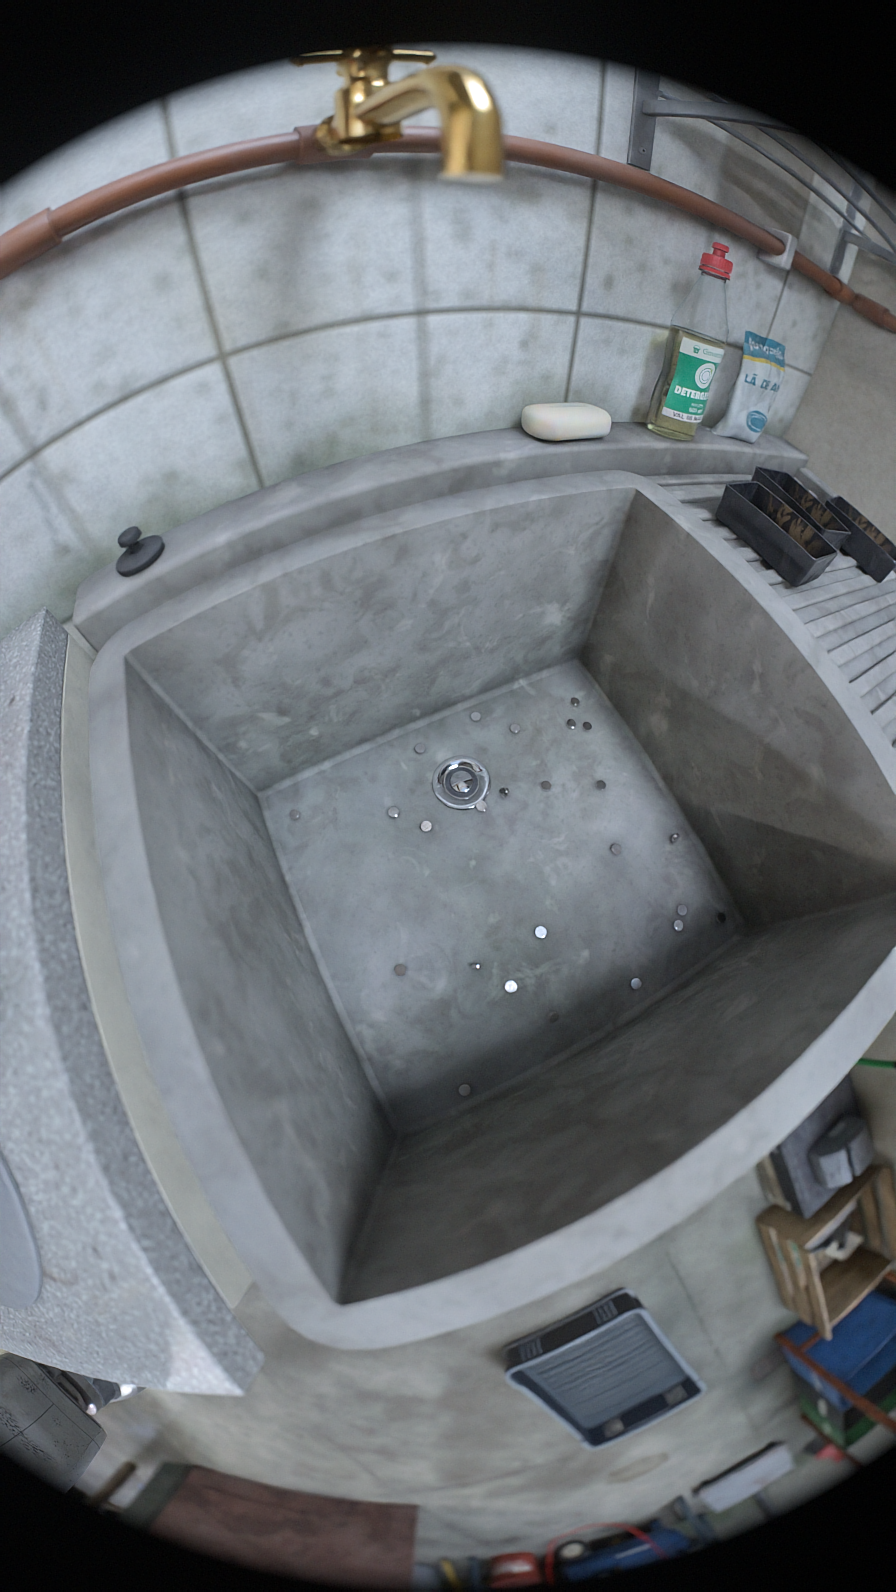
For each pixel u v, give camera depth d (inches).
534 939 17.76
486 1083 15.80
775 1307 22.56
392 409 10.76
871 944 8.44
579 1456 15.08
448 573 14.14
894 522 12.46
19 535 7.81
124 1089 7.22
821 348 9.21
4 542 7.61
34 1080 5.62
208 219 3.02
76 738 10.95
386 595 13.88
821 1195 23.34
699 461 14.04
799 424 14.08
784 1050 7.46
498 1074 15.91
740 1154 6.16
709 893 18.19
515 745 20.78
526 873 18.71
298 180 2.78
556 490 12.76
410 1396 21.88
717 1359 20.54
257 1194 6.16
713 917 17.80
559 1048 16.20
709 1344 21.98
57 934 7.48
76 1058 6.33
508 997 16.98
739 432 13.41
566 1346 21.97
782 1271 23.22
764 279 6.19
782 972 11.25
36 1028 6.00
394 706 19.42
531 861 18.88
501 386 11.05
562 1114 11.15
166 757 11.55
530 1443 17.35
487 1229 6.91
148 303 4.51
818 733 10.97
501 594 16.10
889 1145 22.01
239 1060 8.33
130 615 10.83
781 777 13.14
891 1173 20.29
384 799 19.93
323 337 7.68
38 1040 5.92
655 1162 6.65
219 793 15.02
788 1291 21.77
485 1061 16.11
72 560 9.74
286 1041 11.08
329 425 10.49
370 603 13.88
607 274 7.09
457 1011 16.82
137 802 9.01
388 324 7.92
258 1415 18.48
